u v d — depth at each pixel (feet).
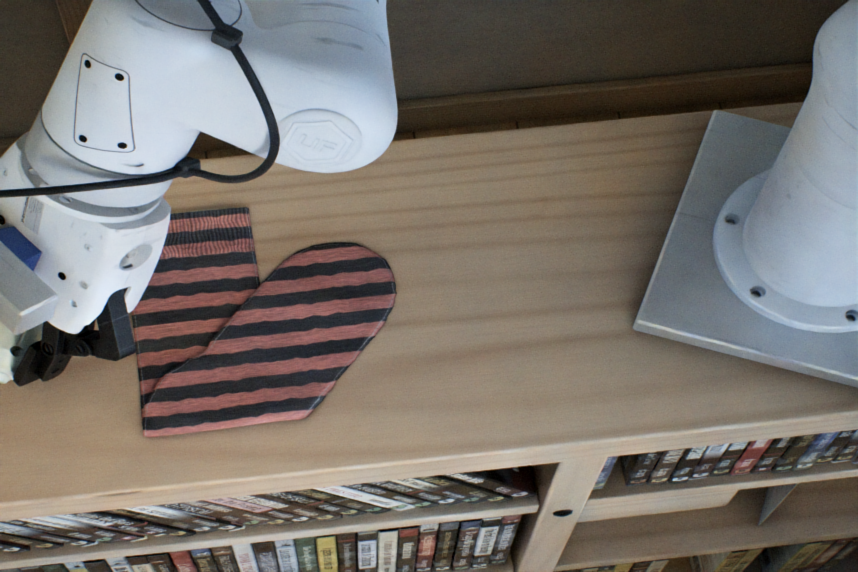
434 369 3.663
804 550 5.403
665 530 5.142
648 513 4.599
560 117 7.437
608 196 3.832
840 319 3.626
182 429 3.578
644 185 3.845
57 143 3.086
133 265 3.299
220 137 3.027
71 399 3.625
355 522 4.329
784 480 4.403
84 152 3.059
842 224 3.272
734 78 7.274
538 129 3.898
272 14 3.055
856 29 2.815
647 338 3.698
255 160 3.857
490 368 3.665
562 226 3.801
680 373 3.666
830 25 2.880
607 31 6.860
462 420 3.618
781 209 3.398
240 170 3.846
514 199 3.826
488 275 3.752
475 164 3.860
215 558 4.602
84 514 3.995
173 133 3.040
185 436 3.595
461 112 7.277
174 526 4.220
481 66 7.012
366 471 3.601
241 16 2.962
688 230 3.741
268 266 3.753
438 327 3.701
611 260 3.770
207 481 3.558
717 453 4.167
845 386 3.659
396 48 6.792
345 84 2.936
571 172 3.855
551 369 3.666
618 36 6.908
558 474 4.028
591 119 7.435
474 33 6.752
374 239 3.783
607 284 3.747
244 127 2.978
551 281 3.748
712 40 7.030
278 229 3.789
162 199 3.282
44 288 3.212
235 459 3.577
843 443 4.234
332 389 3.642
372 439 3.598
